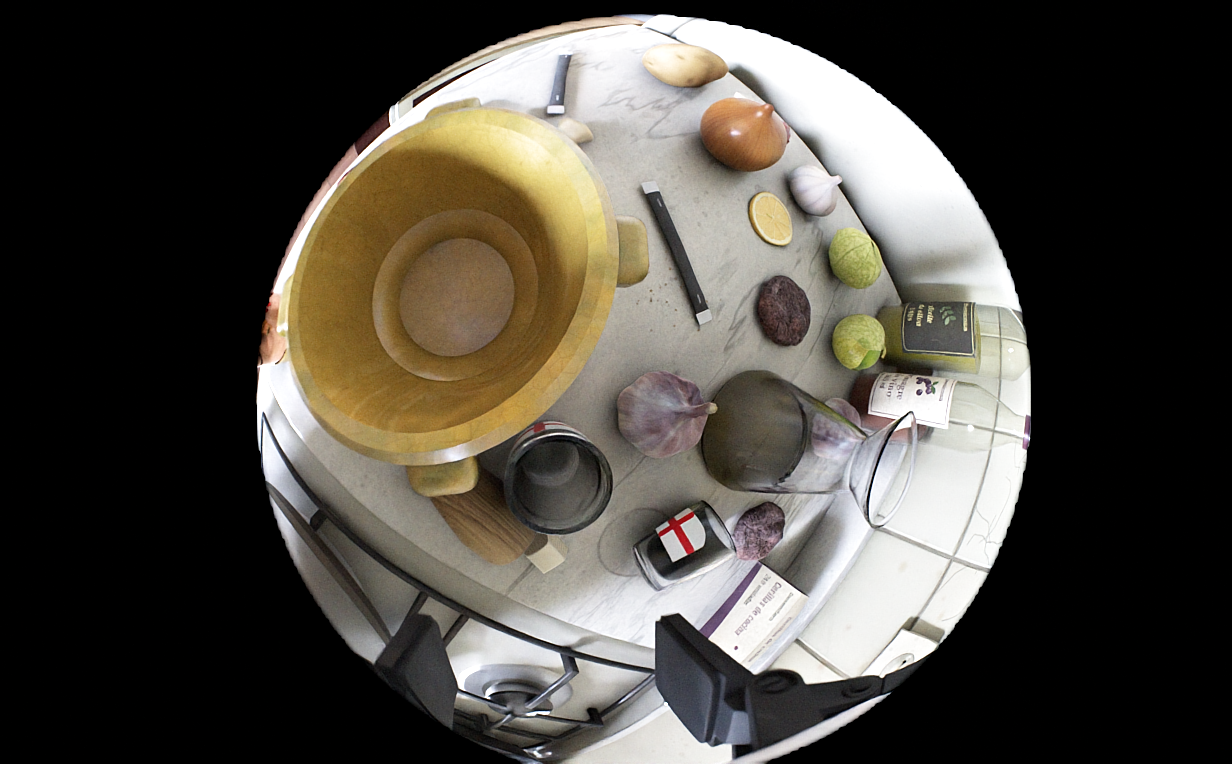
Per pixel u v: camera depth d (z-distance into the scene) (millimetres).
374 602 169
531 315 156
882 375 276
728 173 224
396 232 118
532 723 236
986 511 156
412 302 142
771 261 247
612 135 186
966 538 165
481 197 129
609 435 213
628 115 187
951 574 157
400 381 127
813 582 269
